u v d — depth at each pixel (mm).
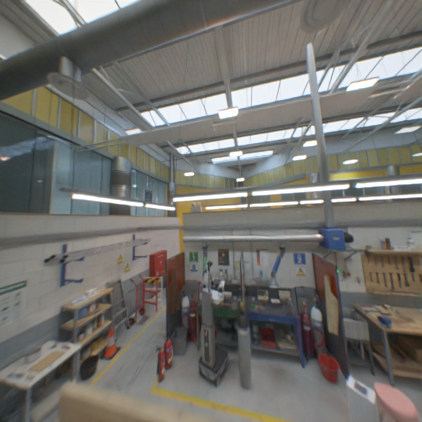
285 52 5026
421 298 2830
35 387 2387
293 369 2621
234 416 2028
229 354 2962
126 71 5488
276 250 3497
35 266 2471
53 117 4809
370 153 10092
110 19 2041
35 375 1980
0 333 2090
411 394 2194
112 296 3375
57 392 2349
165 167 11359
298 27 4410
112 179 6706
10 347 2168
